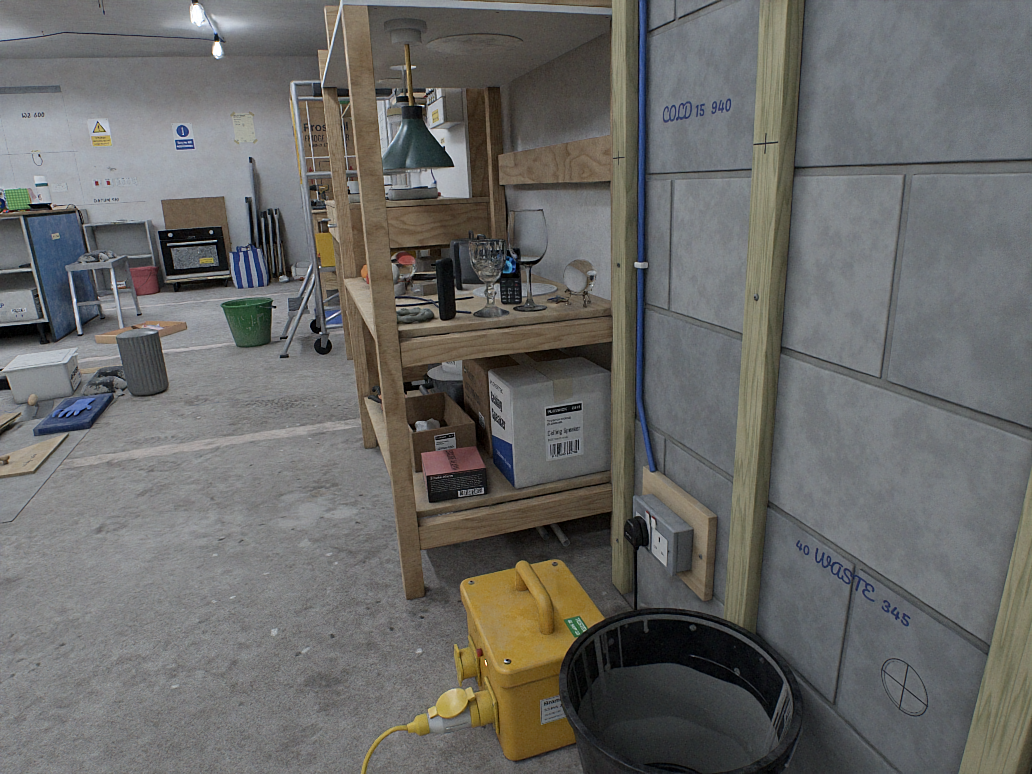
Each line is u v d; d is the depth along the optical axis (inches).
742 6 32.61
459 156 95.27
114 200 266.29
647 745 40.29
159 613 57.81
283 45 251.60
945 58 22.82
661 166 42.12
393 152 51.18
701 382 41.08
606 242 65.43
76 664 51.47
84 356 156.82
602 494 62.45
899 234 25.94
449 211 92.18
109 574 64.12
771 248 31.71
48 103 249.56
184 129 267.32
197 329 182.91
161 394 123.31
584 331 57.07
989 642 24.18
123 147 262.13
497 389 62.44
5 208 192.05
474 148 91.52
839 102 27.71
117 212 267.84
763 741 35.12
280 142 280.63
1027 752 22.48
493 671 39.50
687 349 42.13
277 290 249.89
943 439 25.10
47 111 250.18
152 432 103.29
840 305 29.32
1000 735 23.06
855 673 31.24
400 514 56.06
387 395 52.79
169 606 58.78
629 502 52.58
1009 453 22.59
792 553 34.73
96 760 42.32
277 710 46.42
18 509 78.25
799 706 31.46
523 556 64.95
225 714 46.14
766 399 34.11
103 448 97.33
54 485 85.00
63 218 190.96
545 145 77.45
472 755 42.18
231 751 42.96
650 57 41.51
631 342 48.57
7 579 63.61
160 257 277.77
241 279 258.42
